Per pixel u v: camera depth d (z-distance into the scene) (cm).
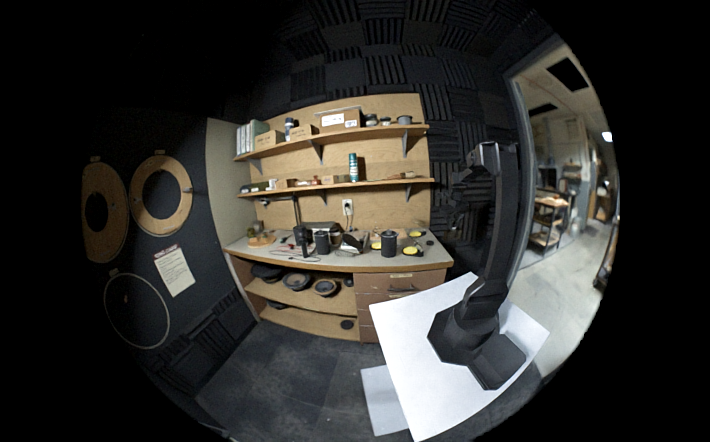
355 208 107.0
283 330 94.2
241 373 40.3
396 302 39.9
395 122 90.8
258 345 72.2
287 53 78.7
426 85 78.1
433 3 24.2
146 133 23.2
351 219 109.0
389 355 22.2
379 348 77.1
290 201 115.6
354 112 76.2
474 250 94.3
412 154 92.9
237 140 93.2
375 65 82.1
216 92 65.5
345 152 100.9
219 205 85.0
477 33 34.8
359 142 97.9
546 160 164.8
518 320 15.0
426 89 78.3
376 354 72.0
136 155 19.8
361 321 73.2
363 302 69.6
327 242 75.4
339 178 89.4
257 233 114.7
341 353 75.2
